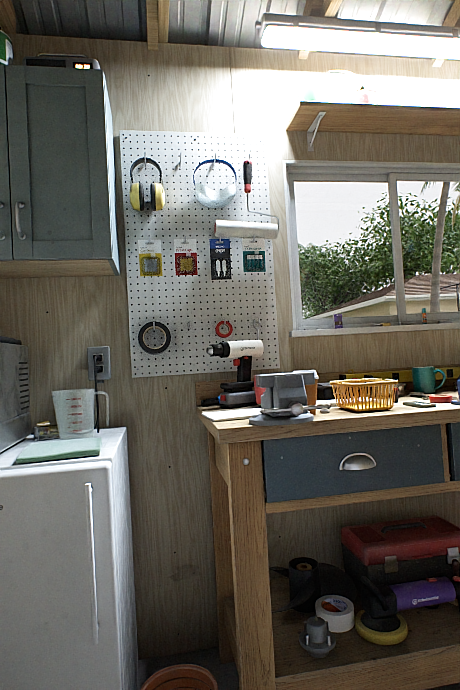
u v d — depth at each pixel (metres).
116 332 1.649
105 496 1.011
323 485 1.167
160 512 1.648
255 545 1.147
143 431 1.650
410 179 1.916
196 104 1.735
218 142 1.719
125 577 1.241
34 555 0.981
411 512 1.814
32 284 1.606
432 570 1.486
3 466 1.040
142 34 1.765
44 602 0.981
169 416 1.668
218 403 1.612
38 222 1.357
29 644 0.972
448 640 1.248
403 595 1.301
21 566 0.976
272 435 1.115
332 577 1.495
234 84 1.764
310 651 1.195
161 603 1.635
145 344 1.574
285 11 1.735
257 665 1.135
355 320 1.870
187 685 1.272
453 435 1.236
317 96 1.695
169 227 1.673
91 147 1.385
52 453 1.076
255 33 1.802
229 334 1.642
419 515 1.819
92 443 1.161
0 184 1.335
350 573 1.581
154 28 1.644
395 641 1.241
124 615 1.157
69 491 0.999
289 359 1.755
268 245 1.735
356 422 1.154
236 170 1.726
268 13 1.596
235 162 1.727
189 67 1.736
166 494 1.654
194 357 1.669
